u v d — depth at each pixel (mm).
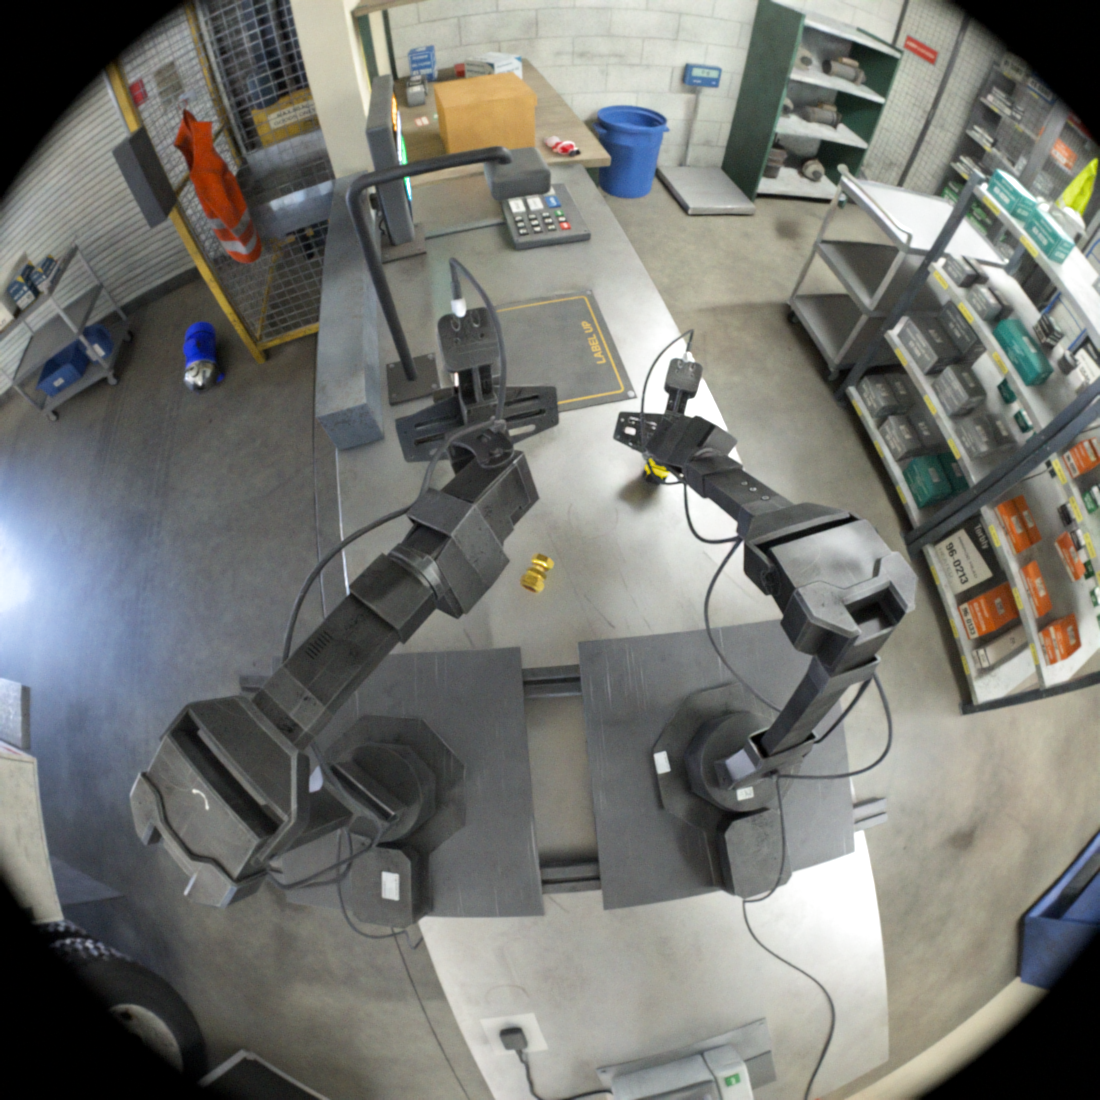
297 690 271
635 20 1729
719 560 802
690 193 2563
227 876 201
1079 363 2152
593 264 1051
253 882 218
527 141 1292
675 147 2646
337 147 992
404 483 841
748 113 2268
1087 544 936
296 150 1793
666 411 663
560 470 854
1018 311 1251
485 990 548
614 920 599
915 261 1852
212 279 1594
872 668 333
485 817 614
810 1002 522
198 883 196
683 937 587
